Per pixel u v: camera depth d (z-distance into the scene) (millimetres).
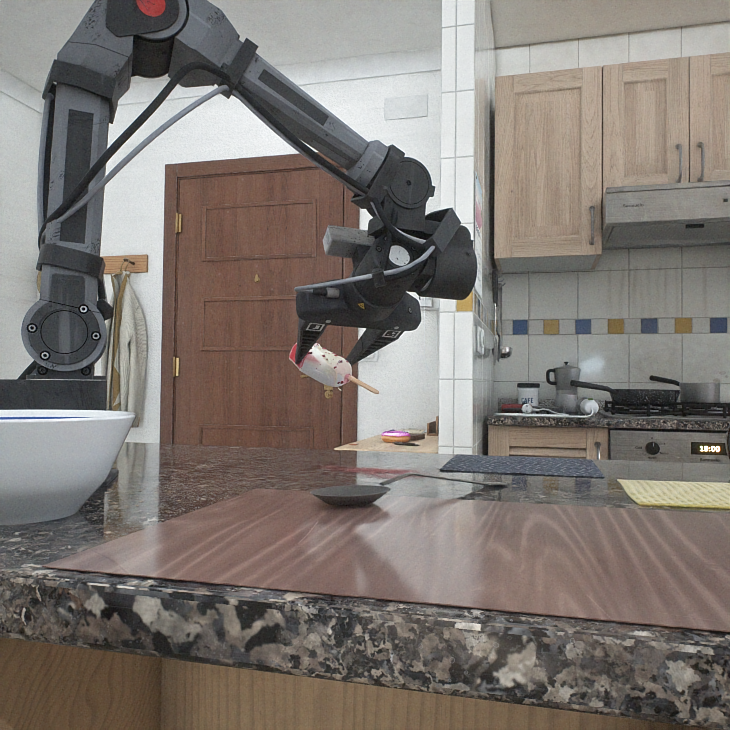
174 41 575
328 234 738
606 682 230
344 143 640
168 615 274
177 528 381
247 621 265
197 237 3304
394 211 648
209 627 269
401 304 746
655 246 2733
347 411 3069
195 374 3284
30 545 343
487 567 307
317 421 3116
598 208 2511
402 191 653
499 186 2608
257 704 486
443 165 2040
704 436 2137
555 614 245
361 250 739
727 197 2264
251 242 3229
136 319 3303
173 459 731
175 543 346
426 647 246
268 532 374
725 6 2620
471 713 447
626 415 2308
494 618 244
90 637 283
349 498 445
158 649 274
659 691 226
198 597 271
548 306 2867
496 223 2606
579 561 319
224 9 2679
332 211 3129
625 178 2490
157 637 275
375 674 251
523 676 237
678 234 2513
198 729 497
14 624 292
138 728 476
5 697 357
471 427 1995
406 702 458
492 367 2829
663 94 2473
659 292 2756
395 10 2673
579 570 303
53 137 552
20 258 3424
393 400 3029
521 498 503
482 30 2289
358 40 2909
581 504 480
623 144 2497
